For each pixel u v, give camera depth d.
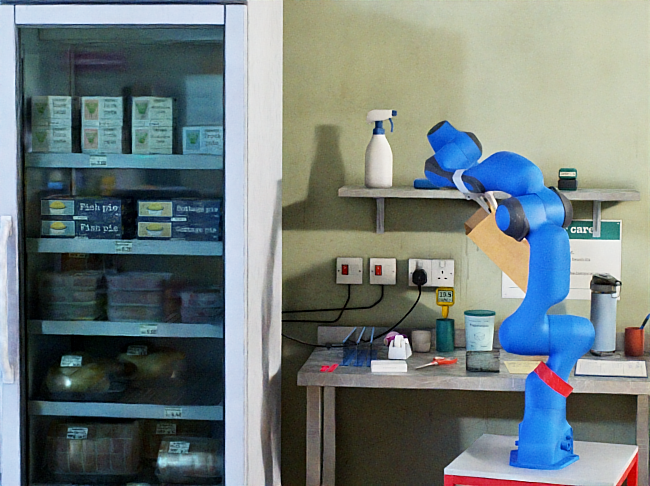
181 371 4.987
